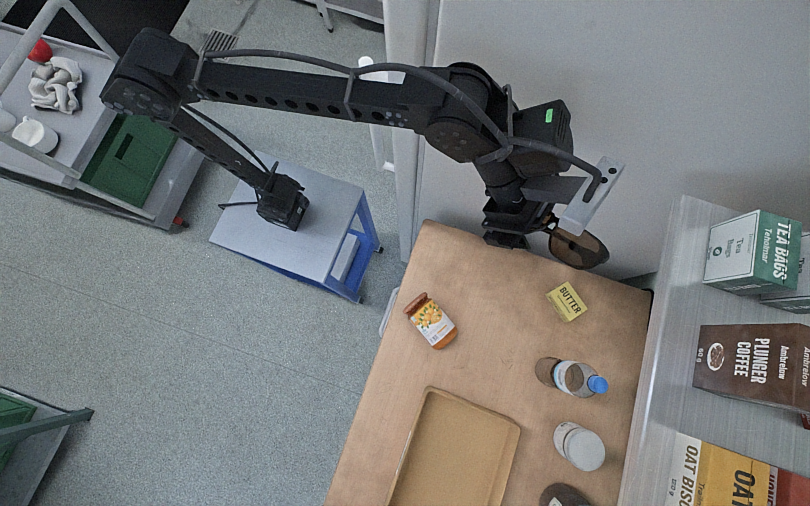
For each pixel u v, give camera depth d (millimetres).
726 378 335
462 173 644
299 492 1480
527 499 697
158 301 1651
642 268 785
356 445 713
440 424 723
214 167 1814
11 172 1572
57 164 1049
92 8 2019
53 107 1170
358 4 1830
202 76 406
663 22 287
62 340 1601
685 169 440
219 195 1779
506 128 363
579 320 781
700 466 321
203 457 1503
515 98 422
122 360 1586
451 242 817
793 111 321
